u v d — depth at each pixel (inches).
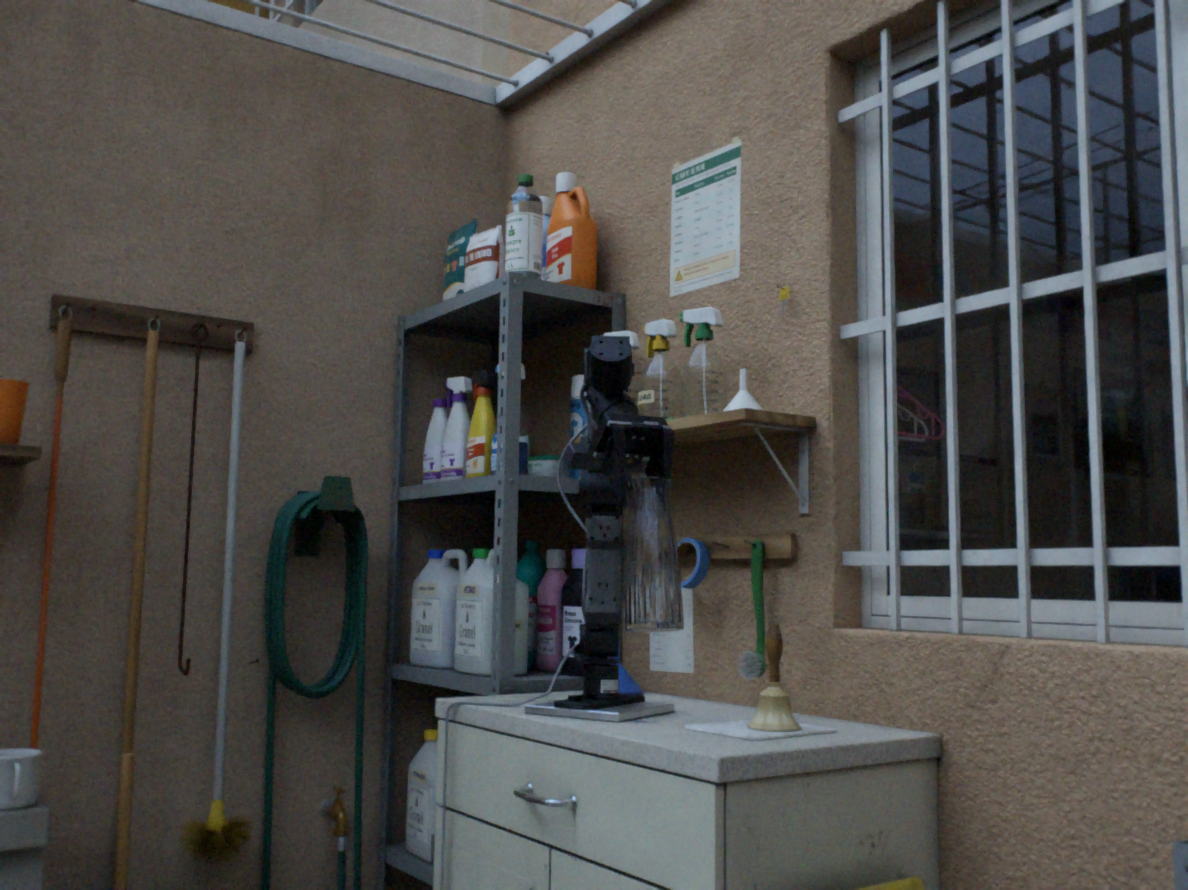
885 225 75.64
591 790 66.93
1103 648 60.22
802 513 79.13
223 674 94.23
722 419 76.56
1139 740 58.20
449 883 79.88
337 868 101.25
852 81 82.16
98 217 94.53
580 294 95.94
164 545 95.19
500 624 88.53
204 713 95.84
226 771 96.45
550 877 69.98
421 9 139.37
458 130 115.42
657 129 96.93
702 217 90.88
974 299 69.86
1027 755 63.35
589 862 66.79
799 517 79.34
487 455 97.62
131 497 94.02
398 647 105.93
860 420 79.05
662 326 87.12
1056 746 61.95
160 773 93.39
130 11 97.58
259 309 101.74
